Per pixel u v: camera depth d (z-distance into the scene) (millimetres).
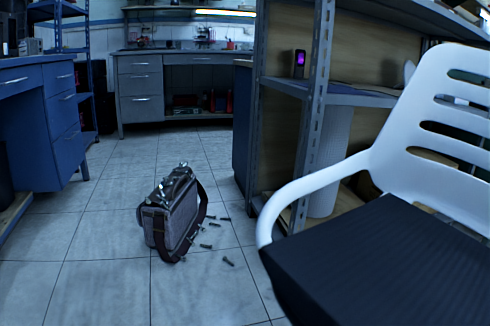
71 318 713
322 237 411
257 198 1338
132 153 2116
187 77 3035
